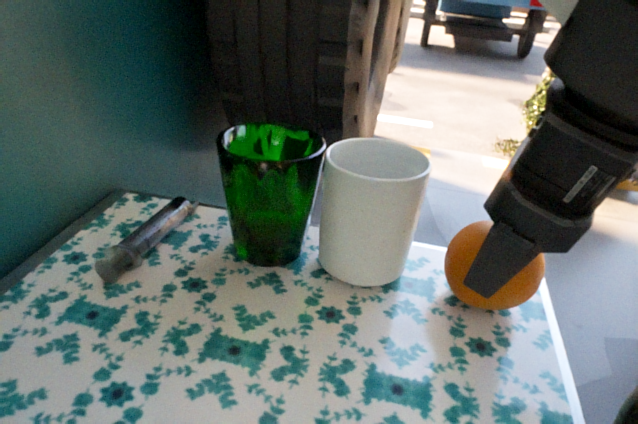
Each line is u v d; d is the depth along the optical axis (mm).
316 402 268
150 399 263
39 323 307
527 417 266
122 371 279
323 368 290
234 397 268
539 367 299
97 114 427
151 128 526
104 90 430
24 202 361
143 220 420
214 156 723
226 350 298
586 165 228
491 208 263
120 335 303
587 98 224
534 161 242
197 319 319
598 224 1715
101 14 403
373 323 326
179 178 620
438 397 276
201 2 579
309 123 564
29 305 321
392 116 2603
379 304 343
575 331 1222
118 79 447
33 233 377
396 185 294
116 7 421
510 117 2730
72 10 368
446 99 2954
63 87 377
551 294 1349
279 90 530
